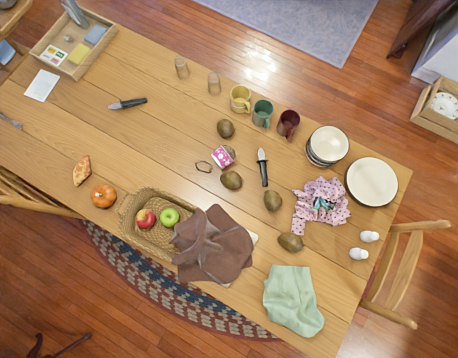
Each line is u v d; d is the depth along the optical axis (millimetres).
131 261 1692
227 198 1043
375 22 2162
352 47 2092
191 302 1631
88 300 1641
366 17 2165
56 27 1209
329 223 1018
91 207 1035
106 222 1020
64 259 1701
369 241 960
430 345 1578
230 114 1134
